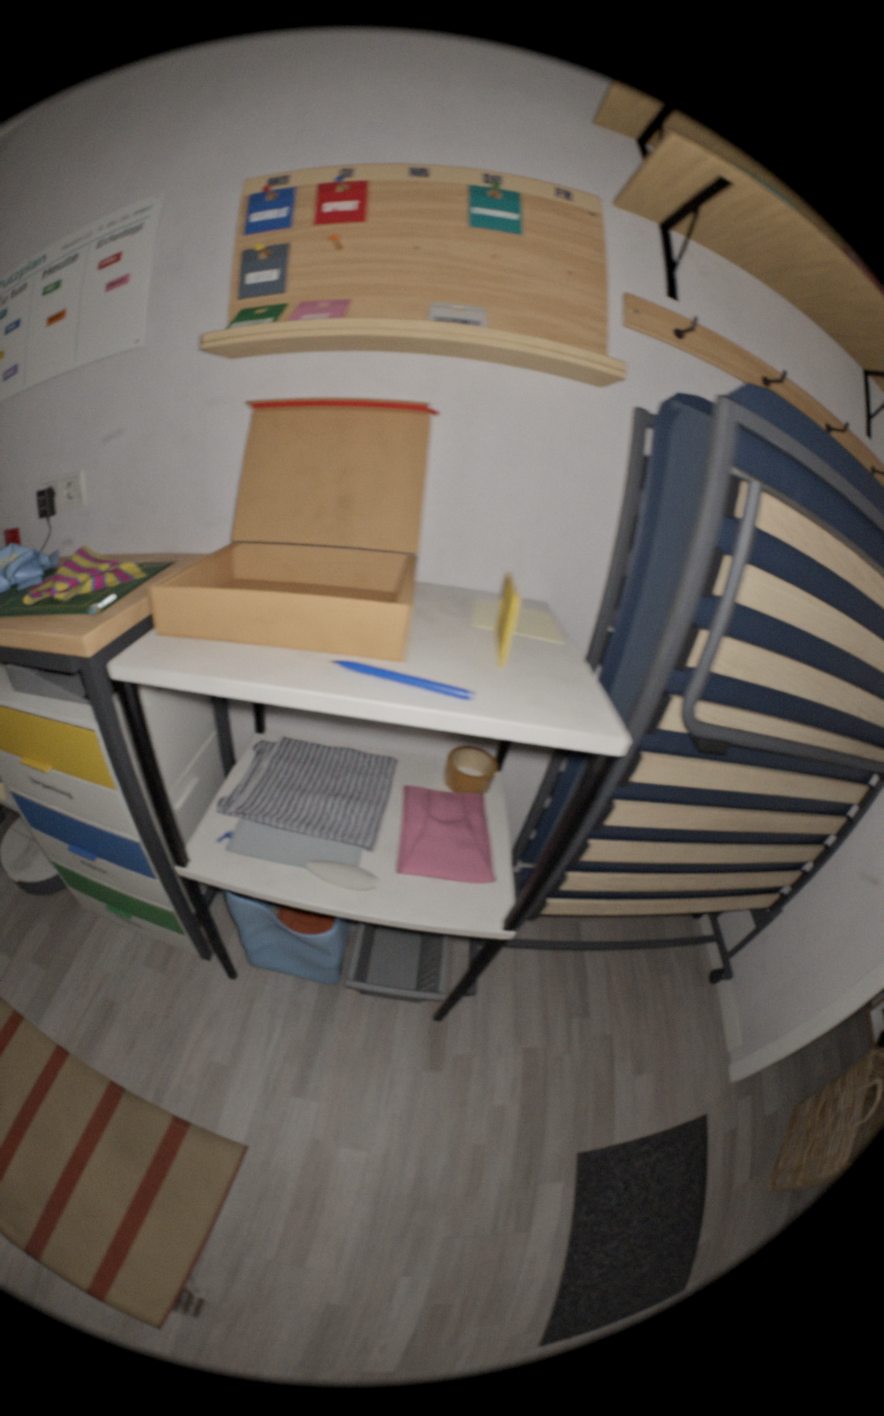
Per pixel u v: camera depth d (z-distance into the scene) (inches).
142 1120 20.77
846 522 8.74
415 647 18.41
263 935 33.30
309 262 15.92
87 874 32.13
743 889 24.23
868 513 7.08
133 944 36.10
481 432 21.45
